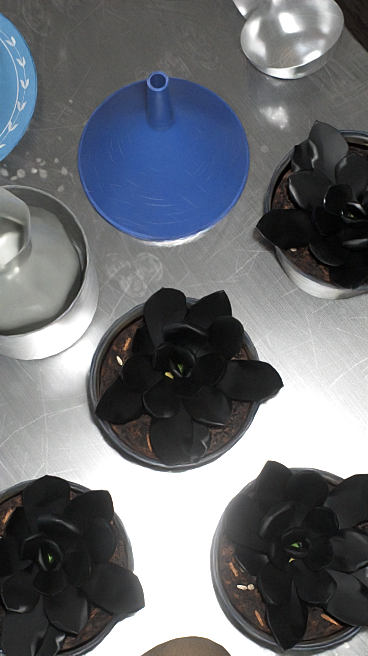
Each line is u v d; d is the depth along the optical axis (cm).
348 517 60.2
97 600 59.1
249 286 71.6
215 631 67.0
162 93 61.5
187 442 60.5
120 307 71.3
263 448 69.3
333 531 59.1
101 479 69.0
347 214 63.9
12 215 69.5
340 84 74.5
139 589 58.0
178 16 75.6
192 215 70.7
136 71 74.8
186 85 72.8
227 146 70.8
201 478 68.9
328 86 74.5
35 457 69.3
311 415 69.7
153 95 61.7
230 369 62.2
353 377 70.3
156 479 68.9
